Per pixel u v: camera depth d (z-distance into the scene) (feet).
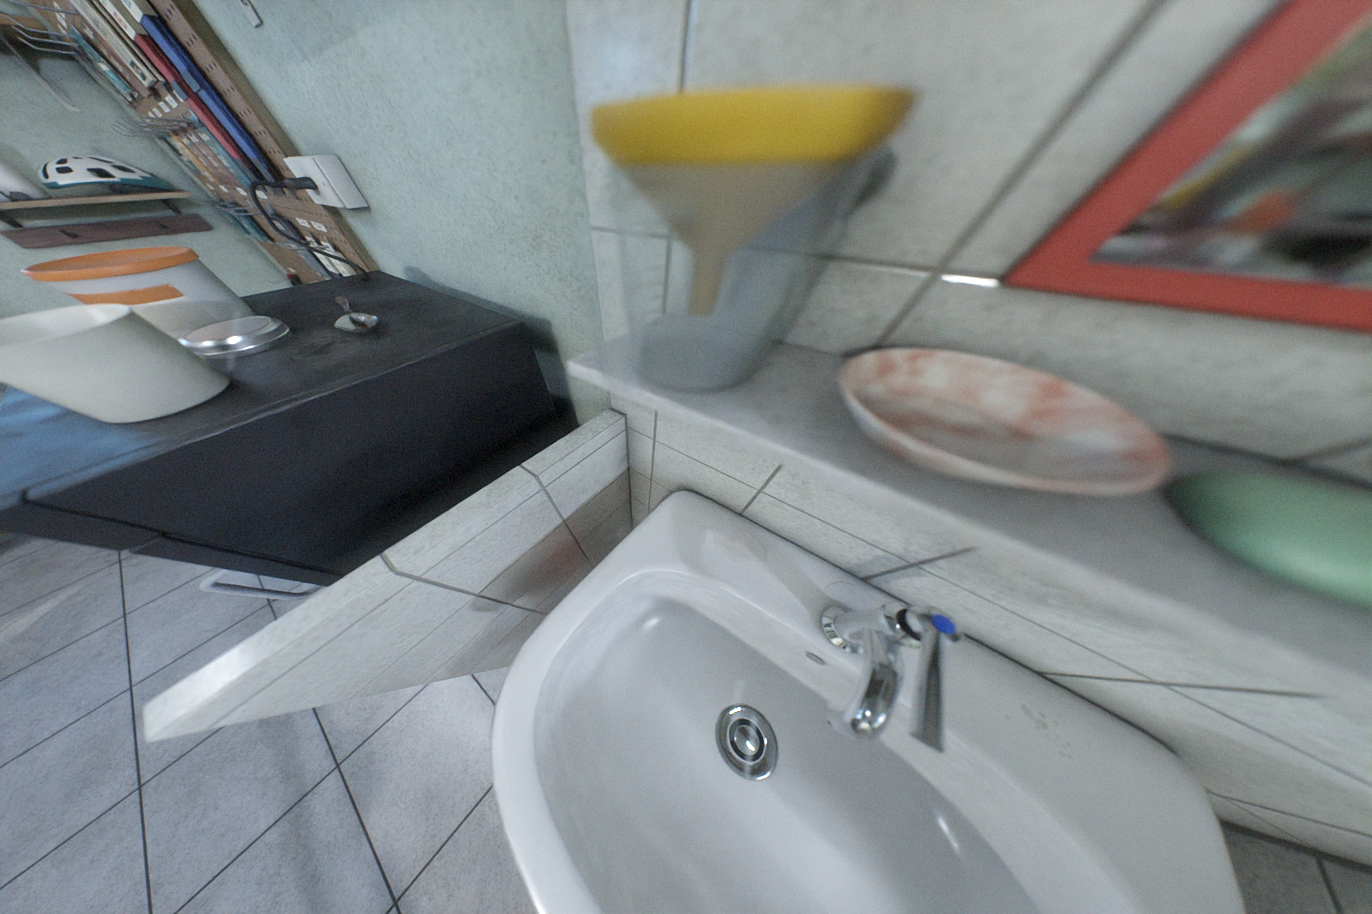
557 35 0.594
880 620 0.844
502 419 1.393
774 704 1.227
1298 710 0.619
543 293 1.199
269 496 0.891
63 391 0.659
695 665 1.325
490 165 0.914
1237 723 0.714
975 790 0.924
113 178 3.375
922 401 0.522
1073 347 0.461
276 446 0.835
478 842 2.148
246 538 0.909
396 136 1.073
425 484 1.283
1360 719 0.568
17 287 3.672
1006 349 0.506
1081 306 0.430
